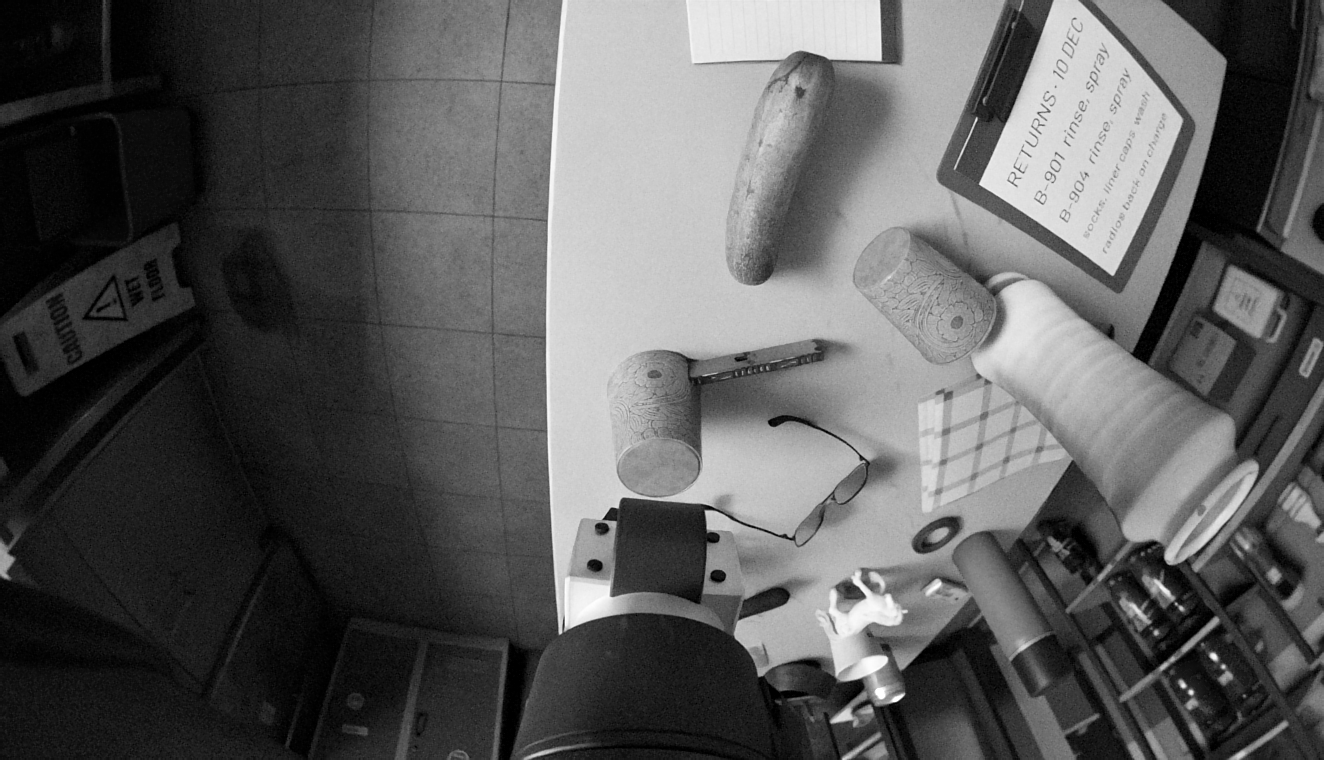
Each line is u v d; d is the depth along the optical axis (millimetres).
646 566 170
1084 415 271
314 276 1068
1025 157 341
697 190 346
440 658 1779
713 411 446
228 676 993
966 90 316
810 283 391
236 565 1199
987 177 349
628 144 325
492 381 1271
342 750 1294
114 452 728
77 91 481
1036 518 1711
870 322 415
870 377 445
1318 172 675
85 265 758
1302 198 757
